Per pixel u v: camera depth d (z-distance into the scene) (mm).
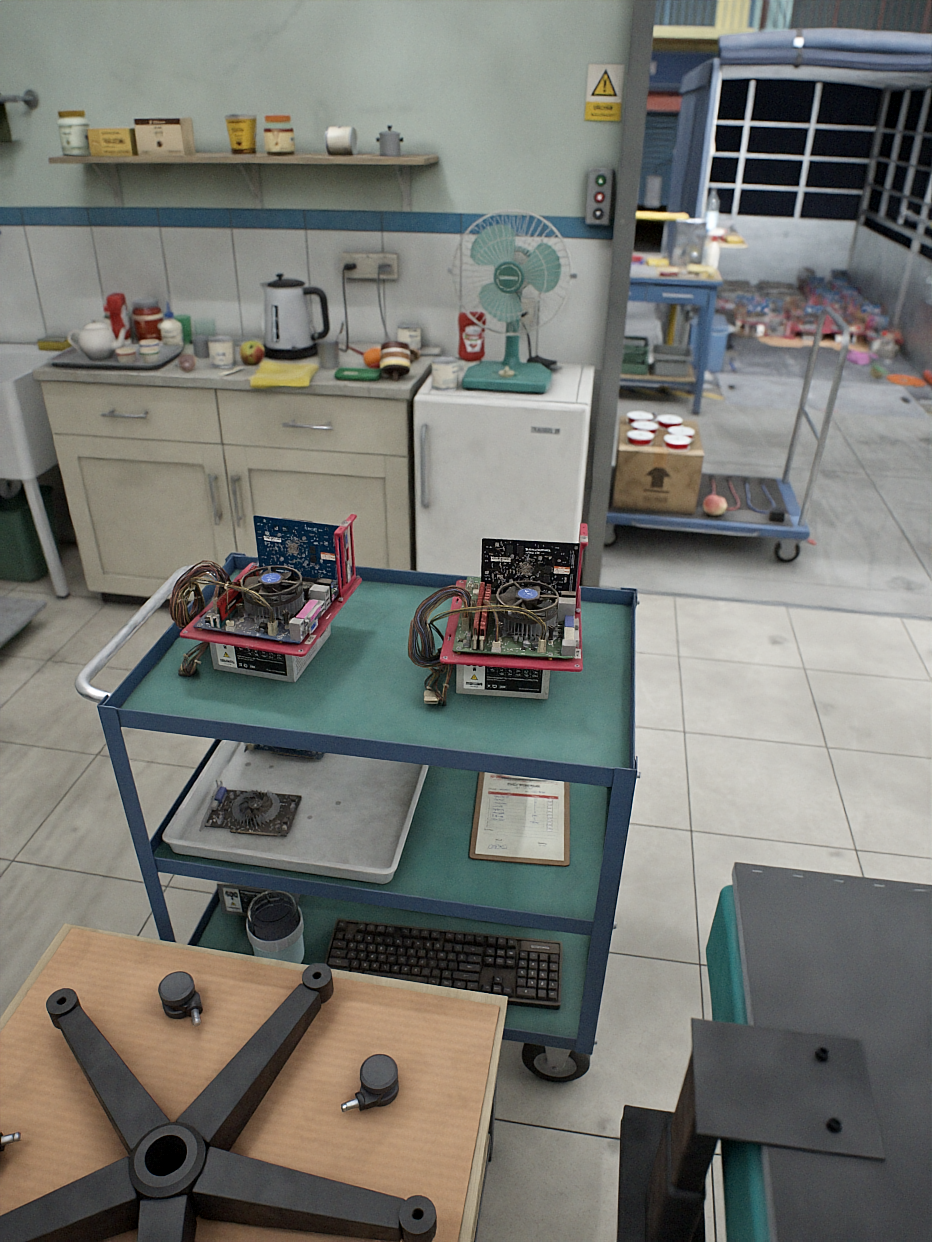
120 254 2849
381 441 2536
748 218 7956
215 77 2525
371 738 1237
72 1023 1150
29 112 2658
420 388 2467
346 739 1197
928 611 3089
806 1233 581
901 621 3026
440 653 1320
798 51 4478
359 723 1266
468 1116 1113
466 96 2446
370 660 1407
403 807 1545
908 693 2655
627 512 3366
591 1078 1595
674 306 5159
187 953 1324
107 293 2926
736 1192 662
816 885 853
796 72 6264
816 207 7861
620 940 1865
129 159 2496
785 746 2432
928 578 3306
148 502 2786
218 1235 984
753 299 7026
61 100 2625
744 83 7444
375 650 1432
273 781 1599
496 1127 1514
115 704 1283
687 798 2249
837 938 797
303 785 1591
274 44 2455
